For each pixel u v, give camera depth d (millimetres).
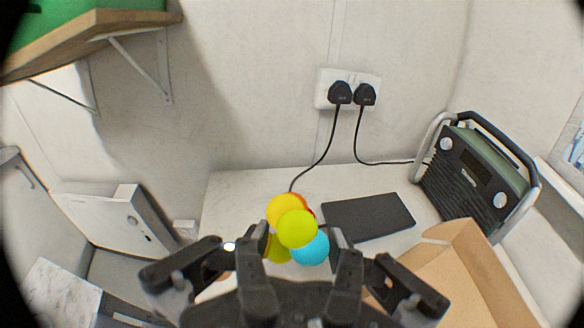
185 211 561
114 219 391
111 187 378
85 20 52
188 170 469
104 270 551
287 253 145
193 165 463
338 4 301
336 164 566
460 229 123
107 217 379
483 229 239
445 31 355
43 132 197
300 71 383
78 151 307
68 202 292
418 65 416
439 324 96
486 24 265
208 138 429
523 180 199
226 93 376
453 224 121
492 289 70
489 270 80
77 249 426
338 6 304
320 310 54
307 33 335
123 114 322
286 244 117
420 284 65
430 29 352
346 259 93
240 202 383
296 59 365
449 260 130
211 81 352
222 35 301
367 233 329
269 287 56
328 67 386
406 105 488
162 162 433
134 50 250
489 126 266
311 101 431
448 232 130
